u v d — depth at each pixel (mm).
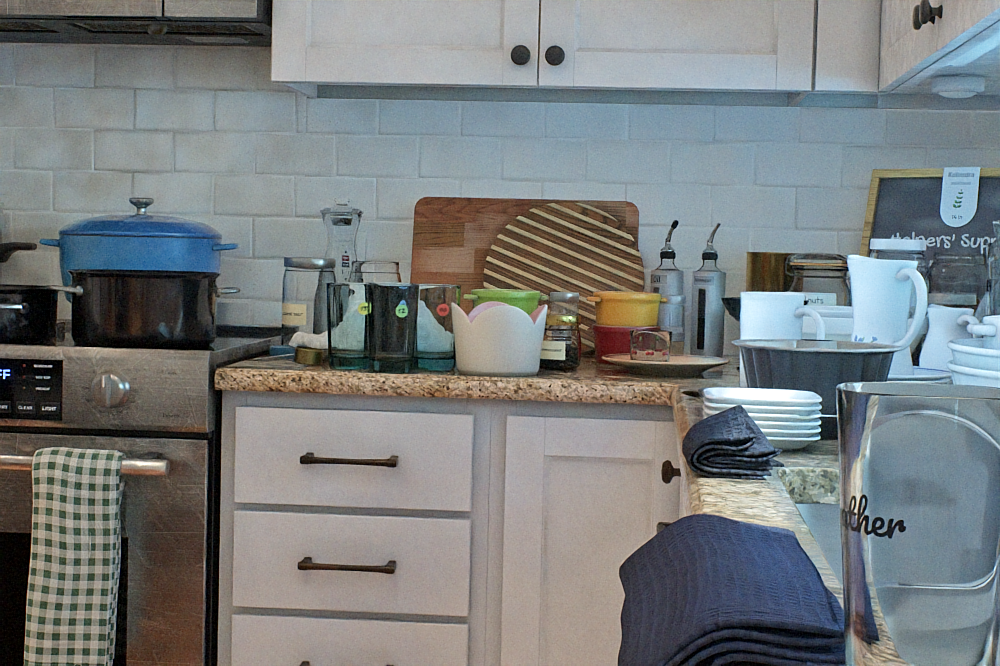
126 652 2549
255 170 3167
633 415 2524
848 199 3075
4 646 2710
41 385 2542
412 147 3139
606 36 2792
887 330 2213
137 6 2773
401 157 3142
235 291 2728
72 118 3192
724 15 2774
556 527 2528
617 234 3054
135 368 2529
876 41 2749
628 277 3026
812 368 1835
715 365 2615
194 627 2539
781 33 2761
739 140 3088
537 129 3118
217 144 3170
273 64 2835
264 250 3171
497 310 2512
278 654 2566
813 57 2777
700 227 3102
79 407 2539
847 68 2755
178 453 2529
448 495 2533
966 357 1785
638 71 2784
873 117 3065
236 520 2562
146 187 3186
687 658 814
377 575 2547
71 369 2538
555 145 3117
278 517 2556
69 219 3201
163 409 2528
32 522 2469
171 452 2530
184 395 2525
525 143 3121
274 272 3172
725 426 1565
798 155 3080
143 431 2556
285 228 3166
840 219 3078
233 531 2564
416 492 2537
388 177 3147
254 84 3161
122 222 2866
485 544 2551
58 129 3197
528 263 3047
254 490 2558
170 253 2869
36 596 2452
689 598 902
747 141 3088
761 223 3091
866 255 3026
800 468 1552
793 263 2899
